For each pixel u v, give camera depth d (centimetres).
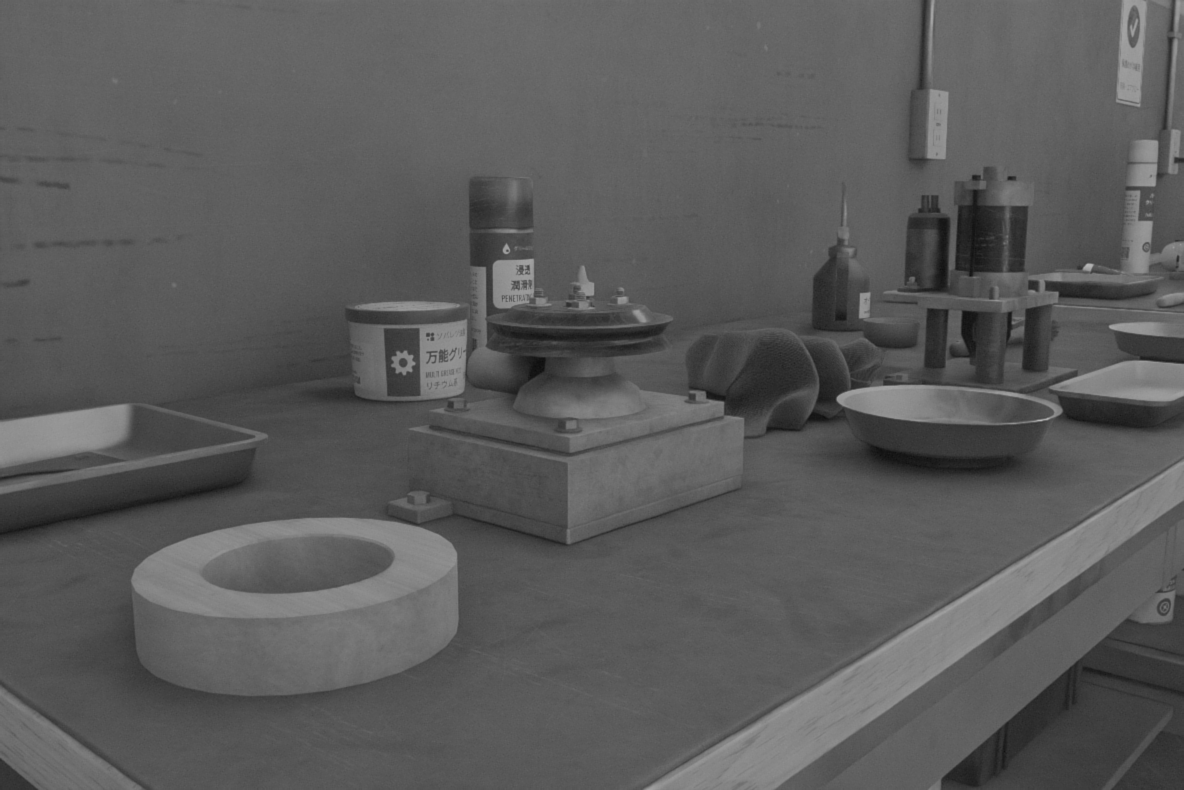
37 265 93.4
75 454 78.3
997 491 70.4
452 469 64.9
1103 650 202.6
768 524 63.4
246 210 107.2
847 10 183.6
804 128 177.9
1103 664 202.9
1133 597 91.9
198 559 47.7
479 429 64.4
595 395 65.2
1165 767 196.8
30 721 40.7
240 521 64.0
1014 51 234.7
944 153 207.3
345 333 117.3
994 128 231.4
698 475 67.5
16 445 77.6
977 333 106.8
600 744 37.9
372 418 93.9
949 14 210.7
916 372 113.1
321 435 87.2
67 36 93.0
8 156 90.7
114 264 98.3
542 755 37.1
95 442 81.5
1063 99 258.0
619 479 62.0
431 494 66.5
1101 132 279.3
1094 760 160.7
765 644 46.4
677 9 151.4
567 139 138.5
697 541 60.3
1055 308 187.0
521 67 131.5
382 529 52.1
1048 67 249.3
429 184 123.3
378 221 118.8
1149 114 306.3
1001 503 67.7
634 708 40.6
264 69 106.9
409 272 122.7
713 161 161.2
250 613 41.5
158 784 35.2
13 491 60.2
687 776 37.0
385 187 119.0
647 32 147.3
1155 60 305.2
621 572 55.3
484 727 39.1
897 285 207.2
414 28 119.4
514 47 130.3
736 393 92.6
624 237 148.6
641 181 149.9
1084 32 263.4
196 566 46.8
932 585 53.4
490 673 43.6
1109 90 280.4
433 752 37.3
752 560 57.1
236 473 71.3
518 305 68.3
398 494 69.9
